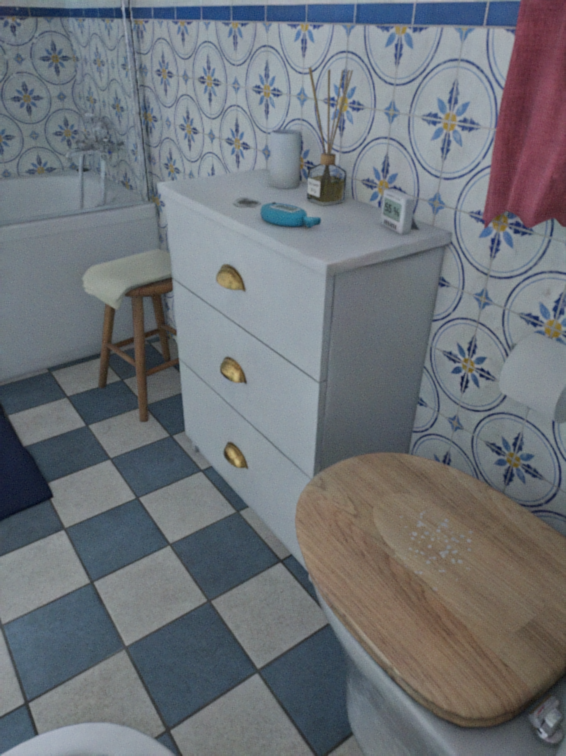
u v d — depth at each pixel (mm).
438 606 762
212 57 1515
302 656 1186
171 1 1600
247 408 1305
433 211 1069
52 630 1226
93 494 1579
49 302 2007
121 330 2222
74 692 1115
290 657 1184
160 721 1071
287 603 1294
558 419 866
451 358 1139
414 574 806
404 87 1040
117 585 1327
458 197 1014
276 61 1309
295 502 1247
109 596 1301
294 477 1216
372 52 1076
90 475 1644
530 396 869
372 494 942
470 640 721
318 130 1261
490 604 766
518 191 868
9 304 1930
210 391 1452
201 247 1257
